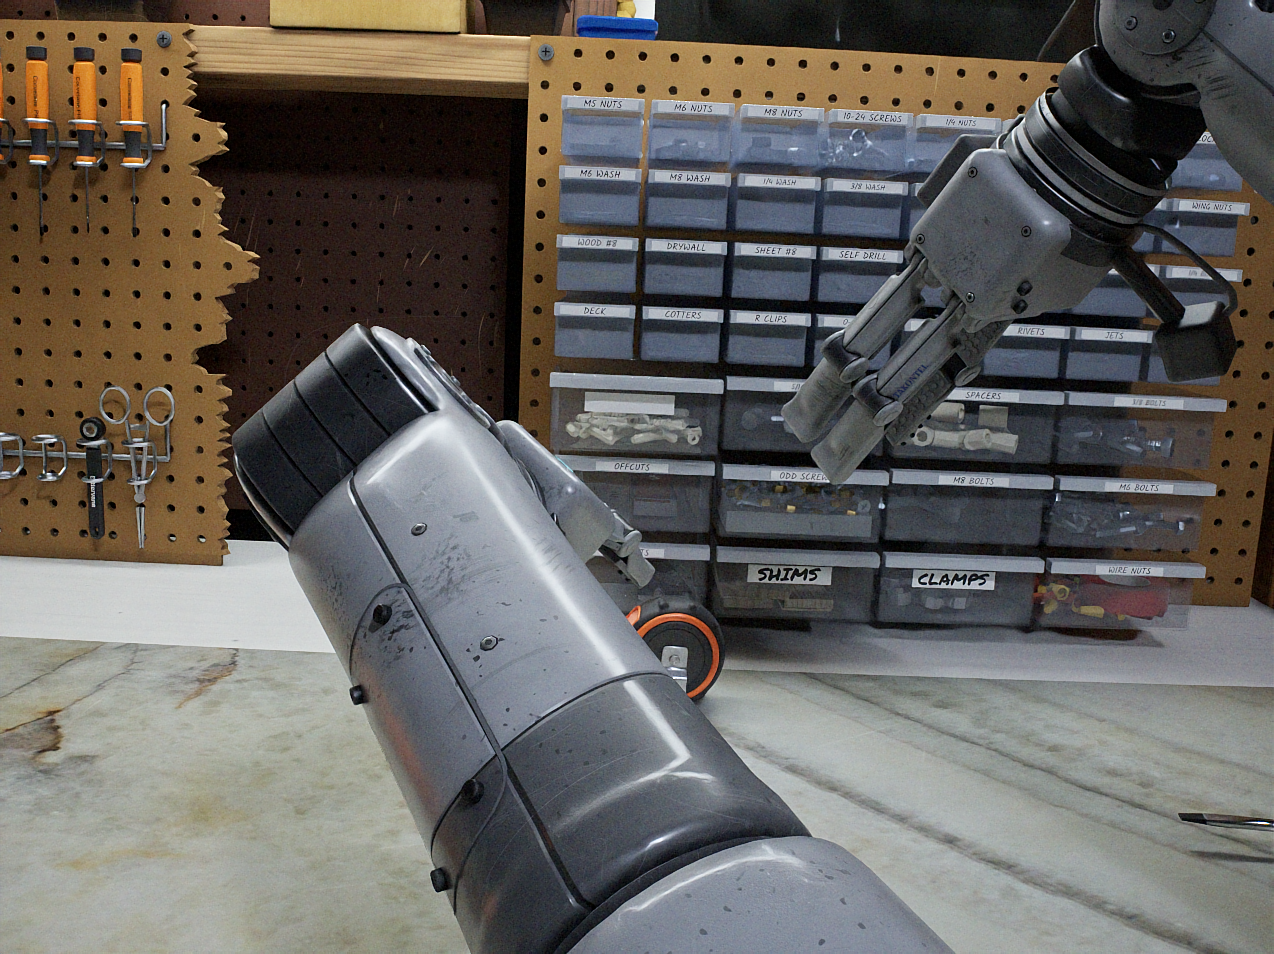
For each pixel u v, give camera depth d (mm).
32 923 468
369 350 358
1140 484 842
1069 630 937
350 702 722
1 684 719
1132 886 538
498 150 1071
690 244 809
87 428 971
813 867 203
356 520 310
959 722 733
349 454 352
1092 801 627
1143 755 691
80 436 993
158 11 994
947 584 865
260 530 1227
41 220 945
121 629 837
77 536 1008
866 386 529
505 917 219
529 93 948
